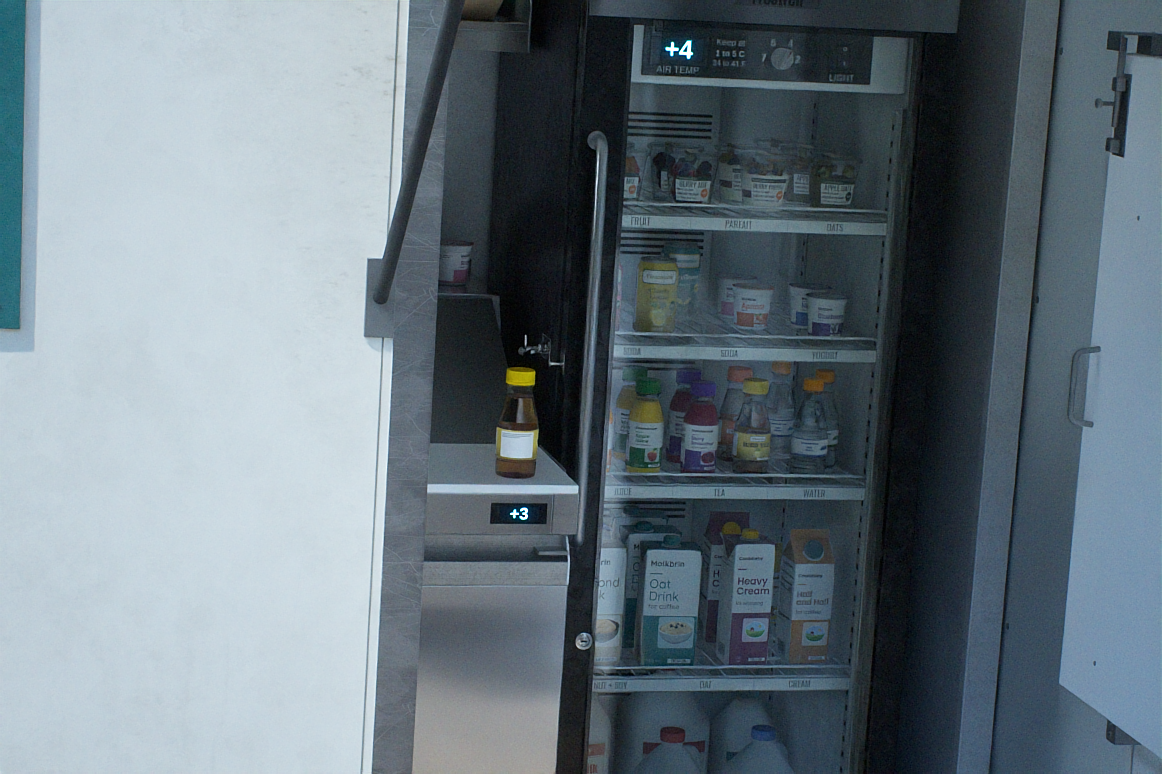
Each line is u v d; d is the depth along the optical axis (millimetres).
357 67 2614
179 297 2616
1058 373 4034
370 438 2685
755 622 4256
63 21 2543
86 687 2667
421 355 2677
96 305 2599
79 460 2623
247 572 2682
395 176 2642
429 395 2687
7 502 2615
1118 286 3415
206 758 2708
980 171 4198
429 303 2669
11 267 2566
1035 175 4083
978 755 4242
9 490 2613
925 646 4391
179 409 2636
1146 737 3316
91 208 2581
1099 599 3453
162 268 2607
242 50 2586
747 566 4234
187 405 2637
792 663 4300
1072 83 4007
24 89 2539
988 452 4150
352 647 2721
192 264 2613
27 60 2542
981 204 4191
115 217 2587
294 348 2651
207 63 2580
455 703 3755
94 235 2586
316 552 2694
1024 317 4122
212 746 2707
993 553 4184
